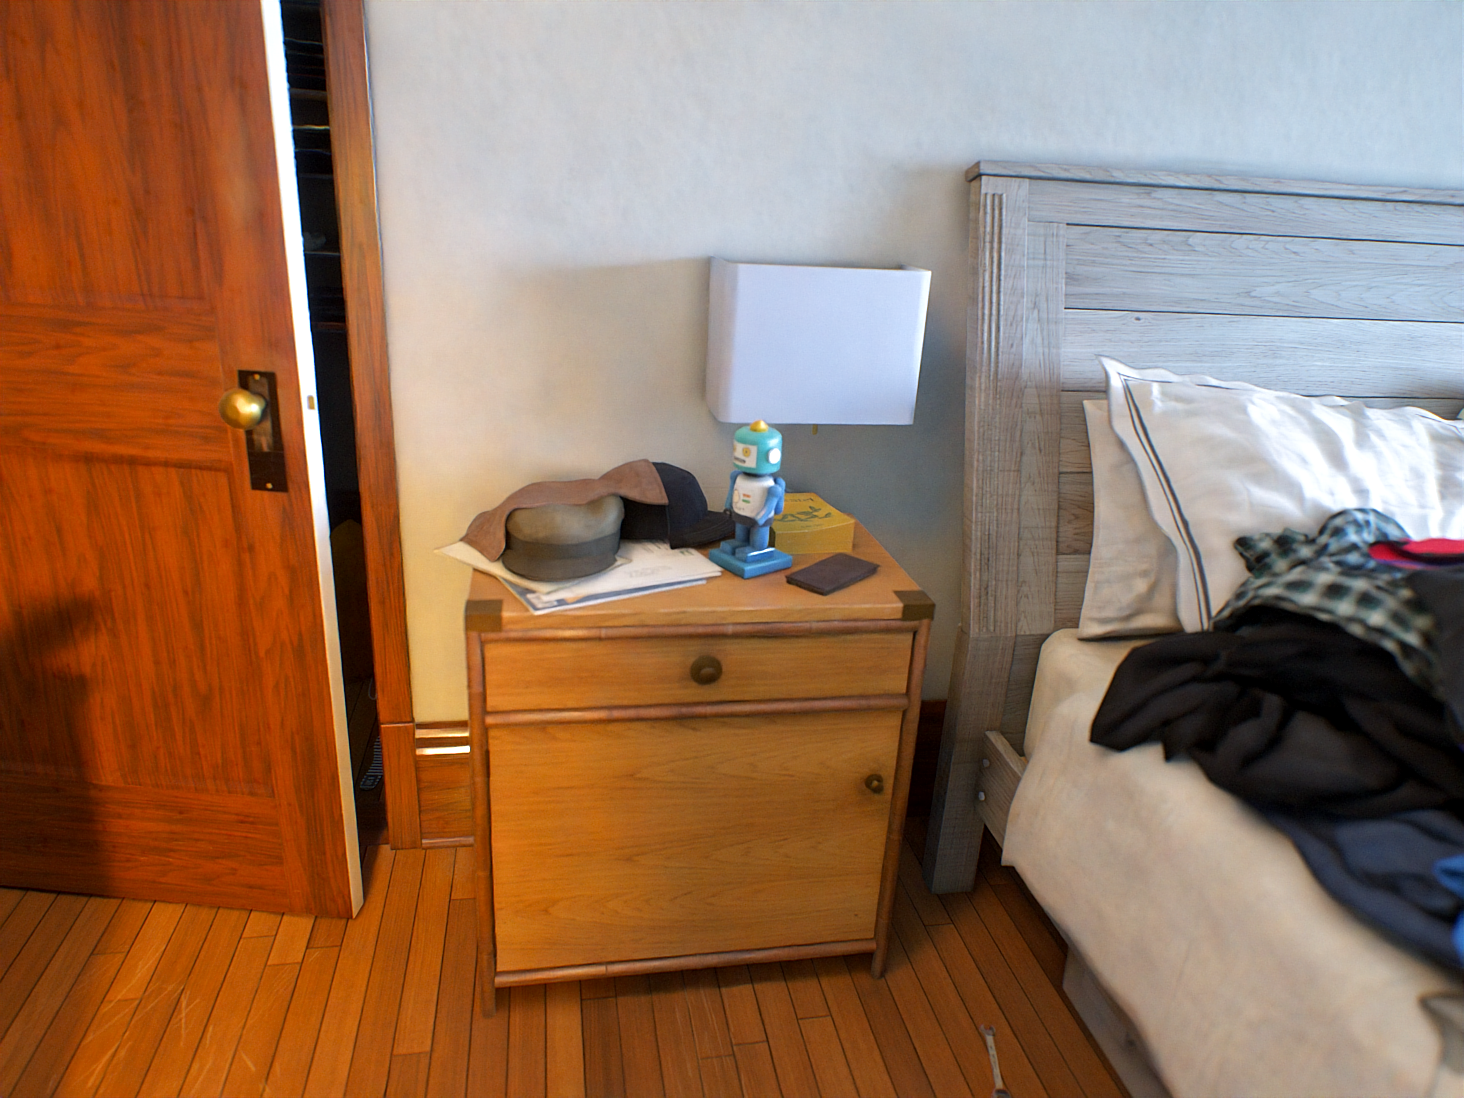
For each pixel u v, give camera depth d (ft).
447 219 5.162
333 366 9.939
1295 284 5.847
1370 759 3.653
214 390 4.656
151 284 4.545
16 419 4.778
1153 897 3.872
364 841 6.400
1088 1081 4.965
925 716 6.761
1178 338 5.730
